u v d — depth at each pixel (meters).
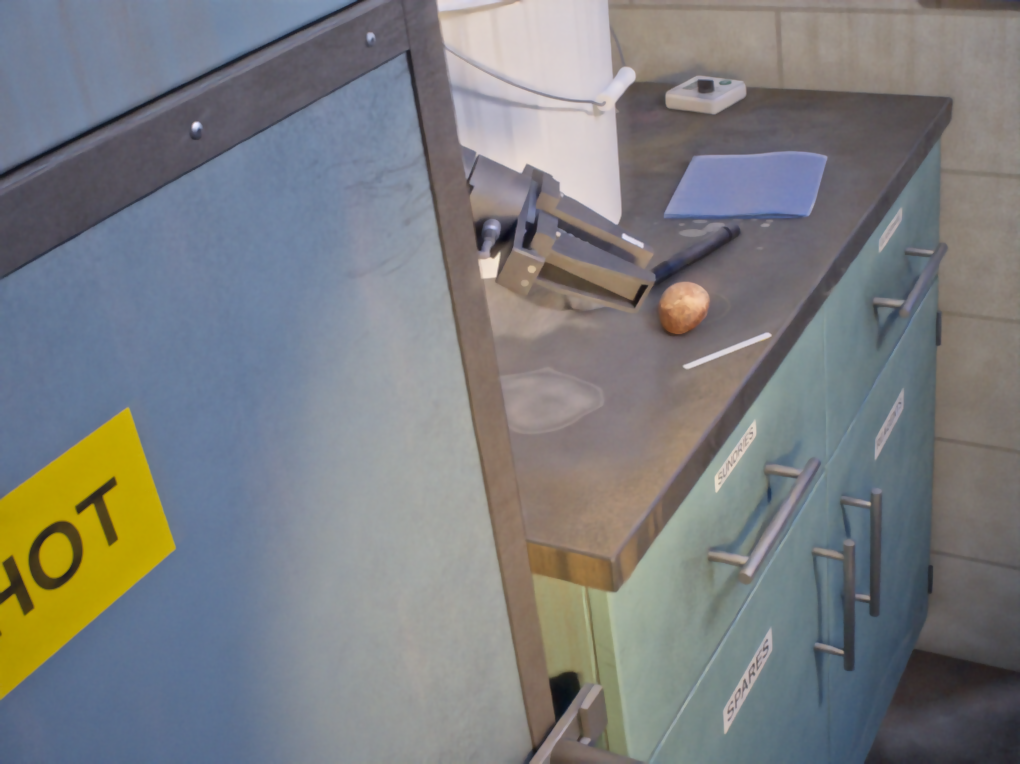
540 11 1.148
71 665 0.498
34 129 0.449
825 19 1.577
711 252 1.246
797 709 1.358
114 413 0.501
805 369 1.202
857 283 1.316
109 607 0.512
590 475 0.947
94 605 0.504
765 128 1.522
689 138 1.525
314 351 0.603
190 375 0.534
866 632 1.585
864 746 1.682
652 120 1.597
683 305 1.098
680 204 1.344
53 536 0.482
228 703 0.584
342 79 0.587
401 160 0.640
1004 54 1.490
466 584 0.755
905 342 1.538
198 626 0.560
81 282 0.477
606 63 1.249
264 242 0.562
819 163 1.393
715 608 1.081
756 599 1.175
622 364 1.081
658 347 1.098
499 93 1.168
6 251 0.442
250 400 0.569
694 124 1.565
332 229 0.602
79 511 0.491
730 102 1.598
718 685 1.119
